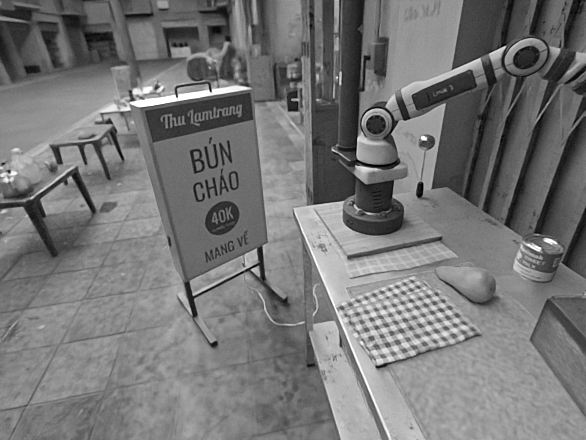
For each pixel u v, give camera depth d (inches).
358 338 23.49
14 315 68.66
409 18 49.85
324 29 71.99
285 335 60.20
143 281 76.12
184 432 46.35
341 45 31.36
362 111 72.49
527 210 40.03
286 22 255.32
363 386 21.17
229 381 52.83
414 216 37.10
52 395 52.41
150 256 85.04
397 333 23.50
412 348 22.19
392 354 21.90
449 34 41.58
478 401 19.15
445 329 23.56
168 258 83.61
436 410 18.83
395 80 56.46
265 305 67.15
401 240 33.09
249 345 58.92
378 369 21.45
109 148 174.96
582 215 32.74
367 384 20.61
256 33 248.21
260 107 251.13
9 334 64.20
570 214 34.80
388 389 20.23
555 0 33.41
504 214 42.48
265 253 83.26
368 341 23.05
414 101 28.39
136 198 117.05
